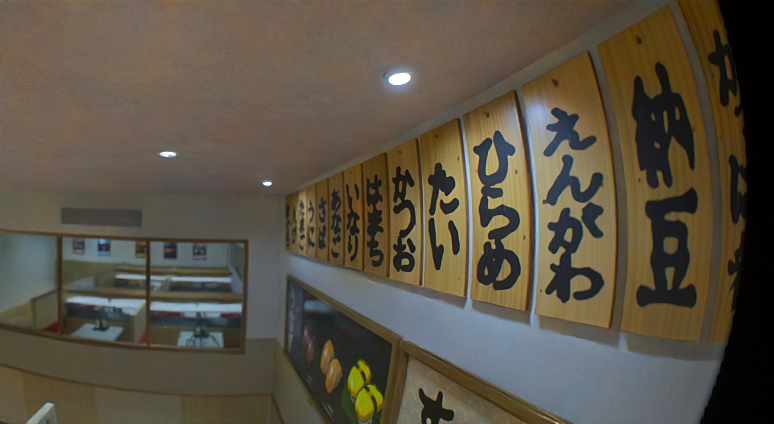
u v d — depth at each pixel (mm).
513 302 428
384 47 476
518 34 325
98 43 513
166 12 435
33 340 2910
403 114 779
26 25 433
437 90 601
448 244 683
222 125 985
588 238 259
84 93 730
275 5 409
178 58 578
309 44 504
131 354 2878
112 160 1536
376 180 1123
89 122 952
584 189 273
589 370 203
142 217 3007
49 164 1636
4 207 3079
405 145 913
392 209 999
